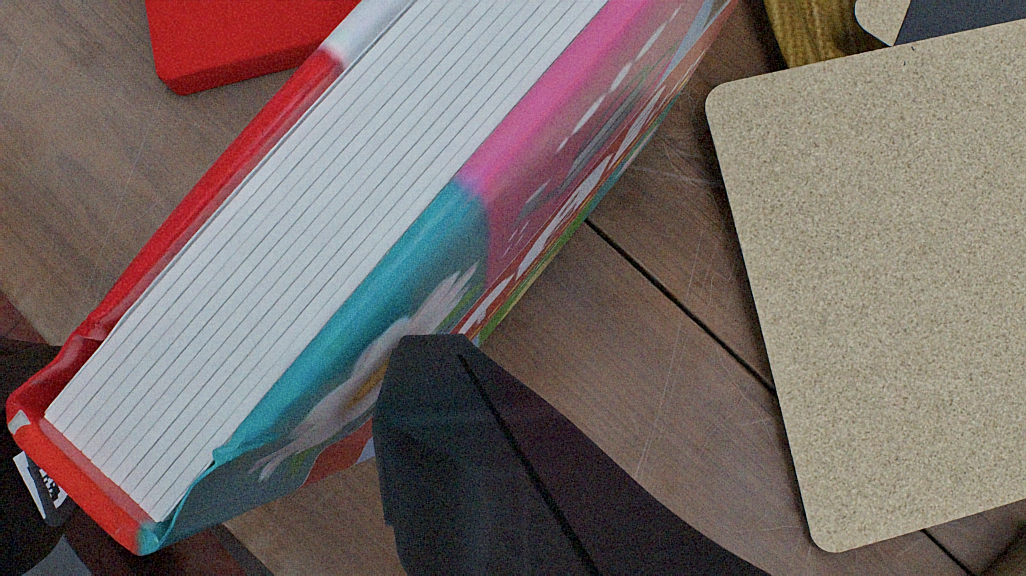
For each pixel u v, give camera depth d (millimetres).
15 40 300
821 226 287
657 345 292
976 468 278
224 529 844
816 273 286
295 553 275
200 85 293
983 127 286
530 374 288
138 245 290
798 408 282
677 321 294
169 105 299
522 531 63
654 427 287
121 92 299
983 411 279
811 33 313
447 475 76
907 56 289
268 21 281
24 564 90
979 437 278
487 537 62
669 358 291
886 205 286
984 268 283
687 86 309
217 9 281
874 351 283
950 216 285
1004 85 287
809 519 278
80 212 291
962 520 286
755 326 295
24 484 89
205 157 296
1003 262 283
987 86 287
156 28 282
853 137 288
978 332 281
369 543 276
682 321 294
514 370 288
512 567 58
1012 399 279
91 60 300
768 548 282
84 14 303
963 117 287
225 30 280
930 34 290
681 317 294
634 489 68
